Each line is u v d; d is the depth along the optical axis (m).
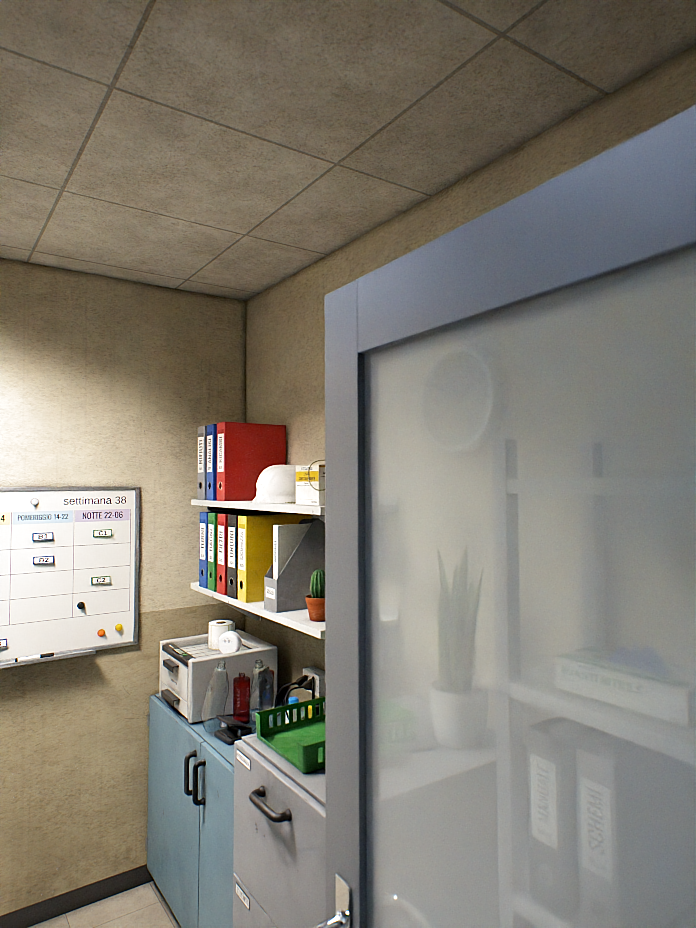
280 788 1.427
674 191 0.568
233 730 2.277
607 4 1.189
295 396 2.649
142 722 2.741
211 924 2.115
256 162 1.751
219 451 2.547
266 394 2.874
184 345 2.894
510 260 0.733
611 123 1.450
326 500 1.083
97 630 2.637
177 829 2.404
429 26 1.239
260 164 1.761
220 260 2.513
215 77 1.390
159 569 2.800
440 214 1.920
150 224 2.167
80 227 2.195
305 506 1.970
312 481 2.017
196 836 2.243
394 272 0.926
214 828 2.112
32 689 2.508
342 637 1.032
